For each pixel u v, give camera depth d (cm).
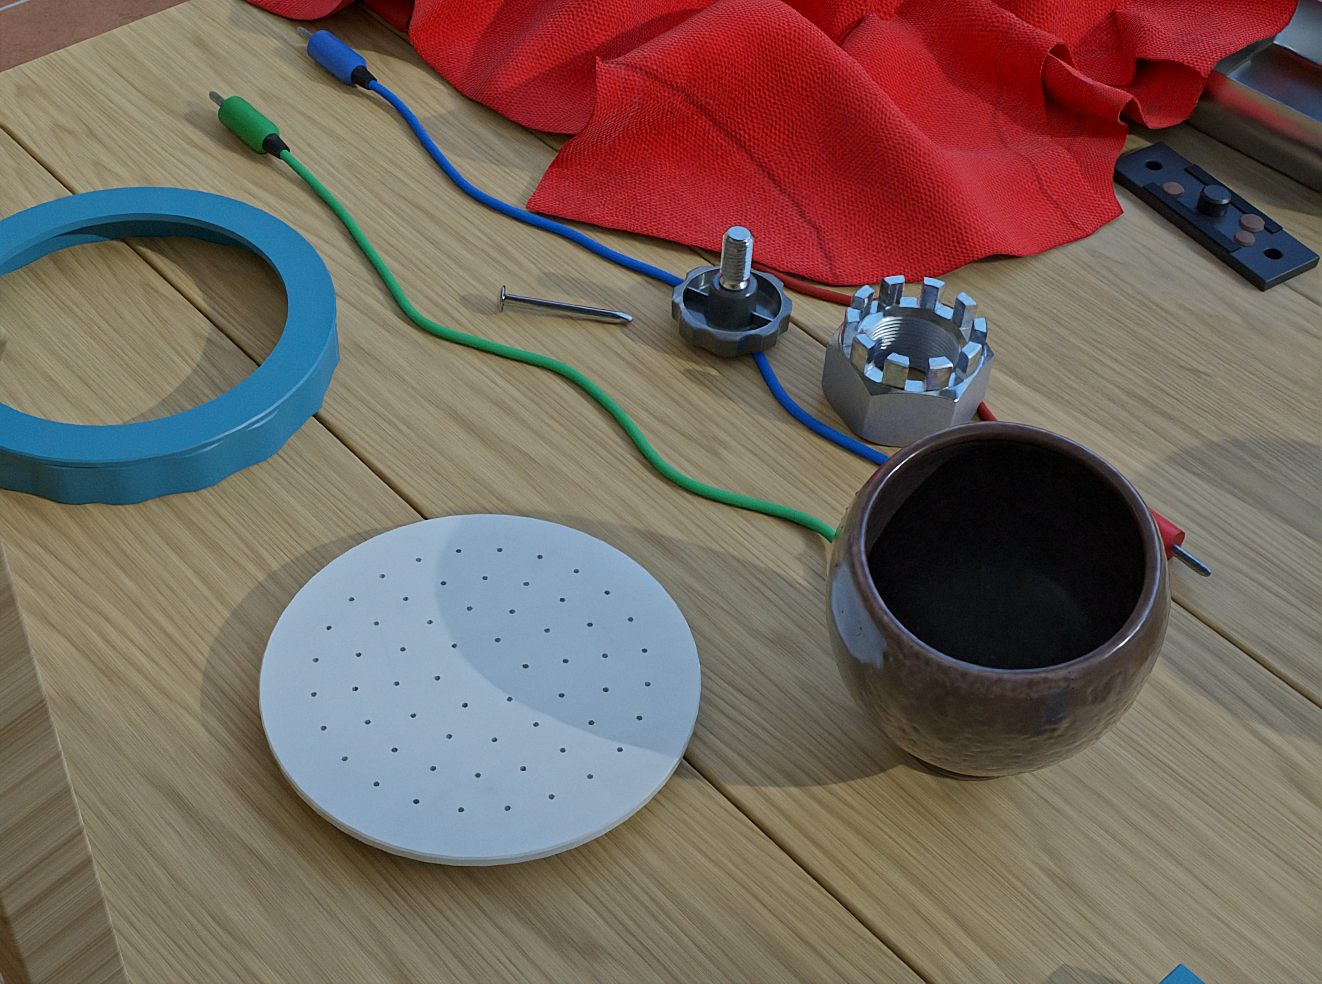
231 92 71.9
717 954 47.6
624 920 48.1
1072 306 65.7
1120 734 53.0
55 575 55.0
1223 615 56.2
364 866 48.8
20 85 71.6
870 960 47.7
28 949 30.2
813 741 52.3
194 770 50.6
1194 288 66.7
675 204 67.6
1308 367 64.1
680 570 56.4
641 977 47.0
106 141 69.4
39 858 29.1
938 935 48.3
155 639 53.6
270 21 75.4
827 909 48.6
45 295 63.4
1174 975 46.0
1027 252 66.8
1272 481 60.2
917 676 44.9
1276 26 72.7
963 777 51.3
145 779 50.3
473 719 50.7
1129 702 46.4
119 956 32.1
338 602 53.3
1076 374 63.3
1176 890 49.5
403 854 48.0
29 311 62.8
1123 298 66.1
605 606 53.7
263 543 56.3
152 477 56.7
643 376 62.1
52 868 29.4
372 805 48.7
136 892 48.0
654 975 47.1
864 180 67.4
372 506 57.5
